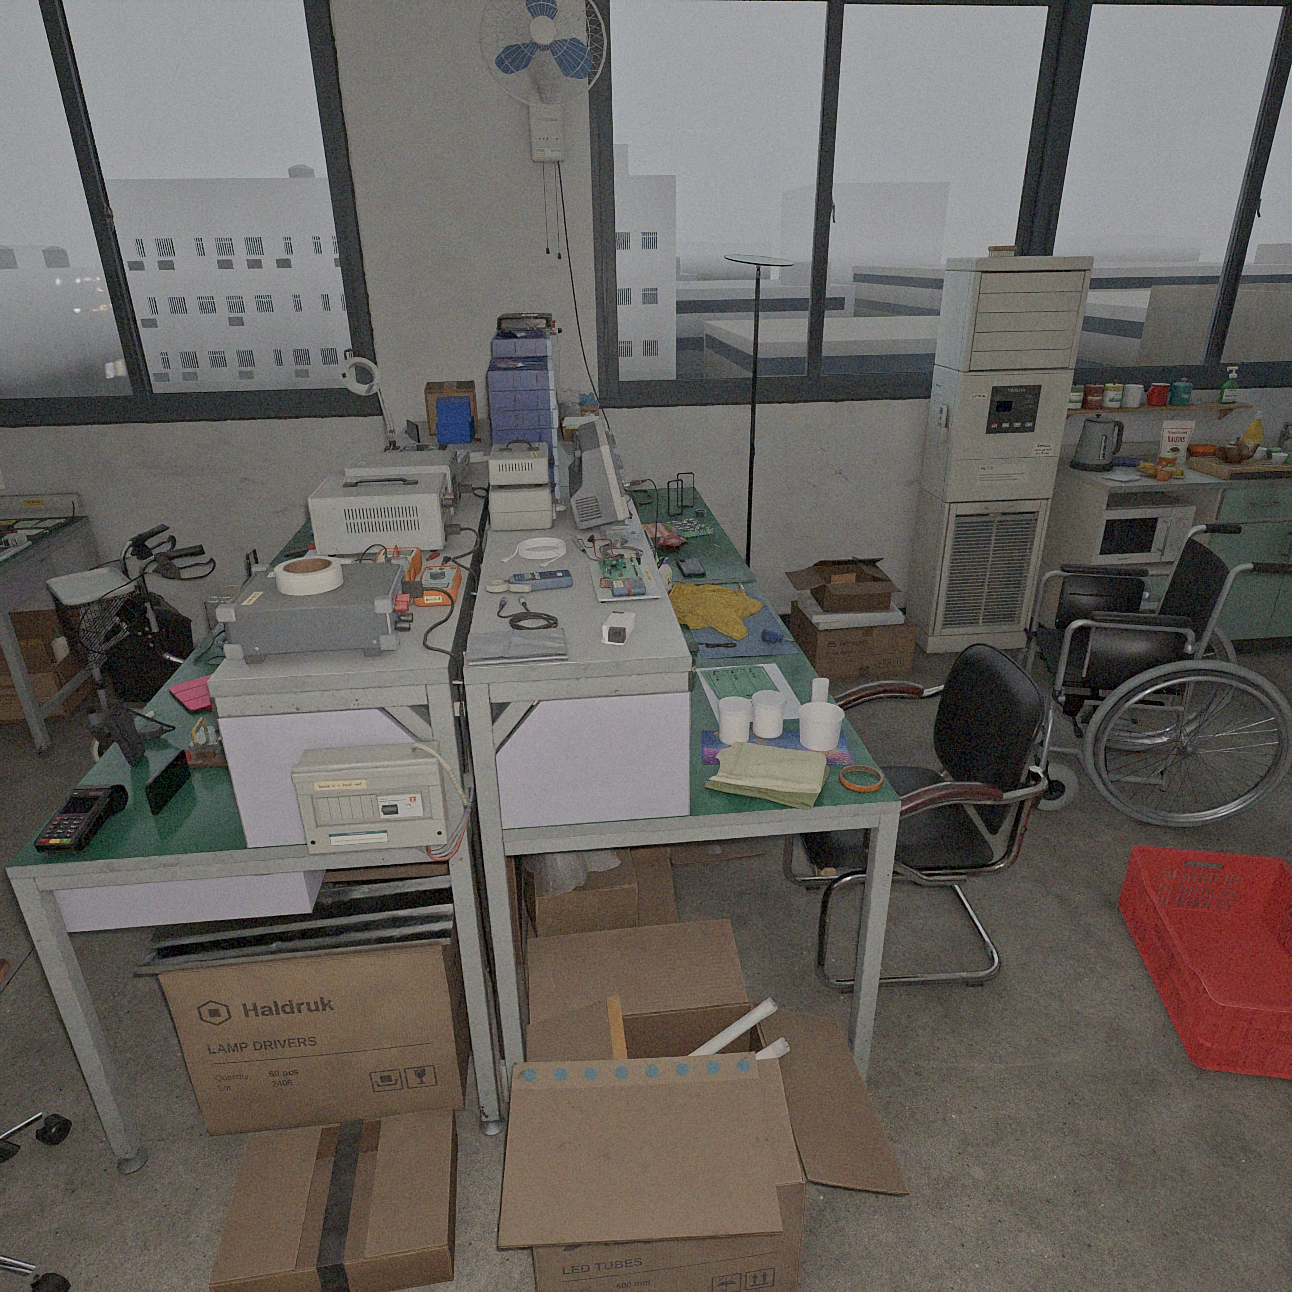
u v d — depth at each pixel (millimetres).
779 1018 1856
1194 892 2558
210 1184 1875
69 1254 1747
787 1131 1560
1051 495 4009
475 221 3513
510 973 1800
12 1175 1900
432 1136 1855
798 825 1728
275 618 1491
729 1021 1882
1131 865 2545
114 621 3266
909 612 4452
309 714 1525
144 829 1677
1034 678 4016
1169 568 4005
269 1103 1953
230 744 1532
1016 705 2117
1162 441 4135
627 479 4107
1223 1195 1823
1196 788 3187
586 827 1676
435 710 1544
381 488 2082
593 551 2105
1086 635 3212
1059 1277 1682
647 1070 1606
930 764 3360
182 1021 1839
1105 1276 1683
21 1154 1944
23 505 3839
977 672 2322
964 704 2351
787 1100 1656
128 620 3118
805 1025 1868
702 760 1873
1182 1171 1871
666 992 1880
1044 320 3693
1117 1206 1805
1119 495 4133
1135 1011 2263
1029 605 4227
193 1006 1826
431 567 1898
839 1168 1559
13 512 3877
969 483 3944
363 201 3444
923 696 2520
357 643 1526
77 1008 1720
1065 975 2378
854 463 4191
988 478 3943
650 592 1817
